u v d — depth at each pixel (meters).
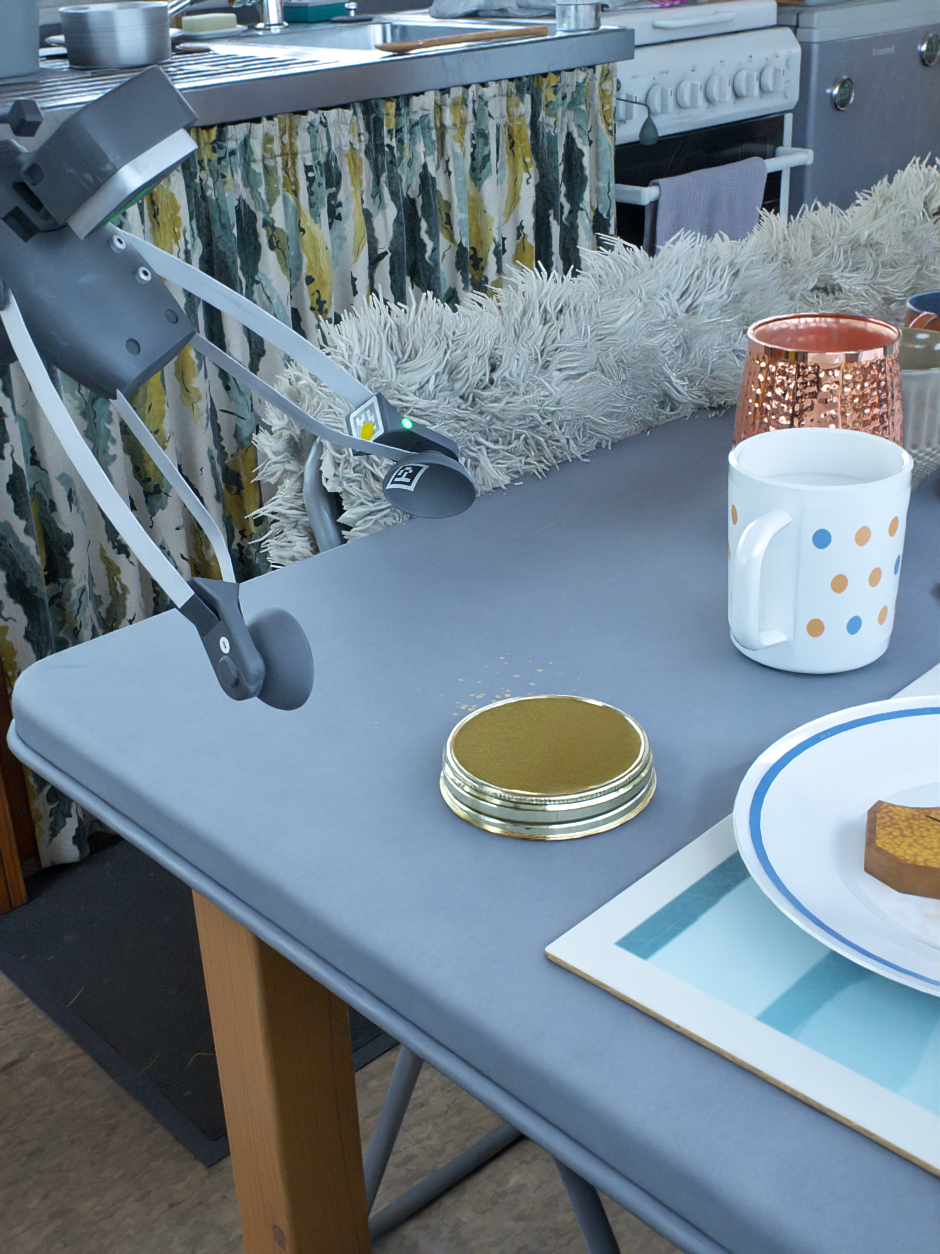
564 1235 1.346
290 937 0.583
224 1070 0.832
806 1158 0.437
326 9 2.448
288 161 1.801
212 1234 1.364
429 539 0.865
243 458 1.875
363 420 0.643
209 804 0.622
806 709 0.671
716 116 2.411
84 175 0.515
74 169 0.516
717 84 2.360
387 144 1.893
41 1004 1.655
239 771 0.644
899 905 0.524
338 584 0.814
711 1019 0.485
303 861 0.582
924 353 0.906
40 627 1.737
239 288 1.801
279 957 0.768
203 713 0.691
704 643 0.733
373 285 1.956
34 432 1.686
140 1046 1.584
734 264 1.131
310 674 0.554
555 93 2.054
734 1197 0.434
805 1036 0.476
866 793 0.584
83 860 1.896
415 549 0.852
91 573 1.808
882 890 0.532
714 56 2.373
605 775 0.595
